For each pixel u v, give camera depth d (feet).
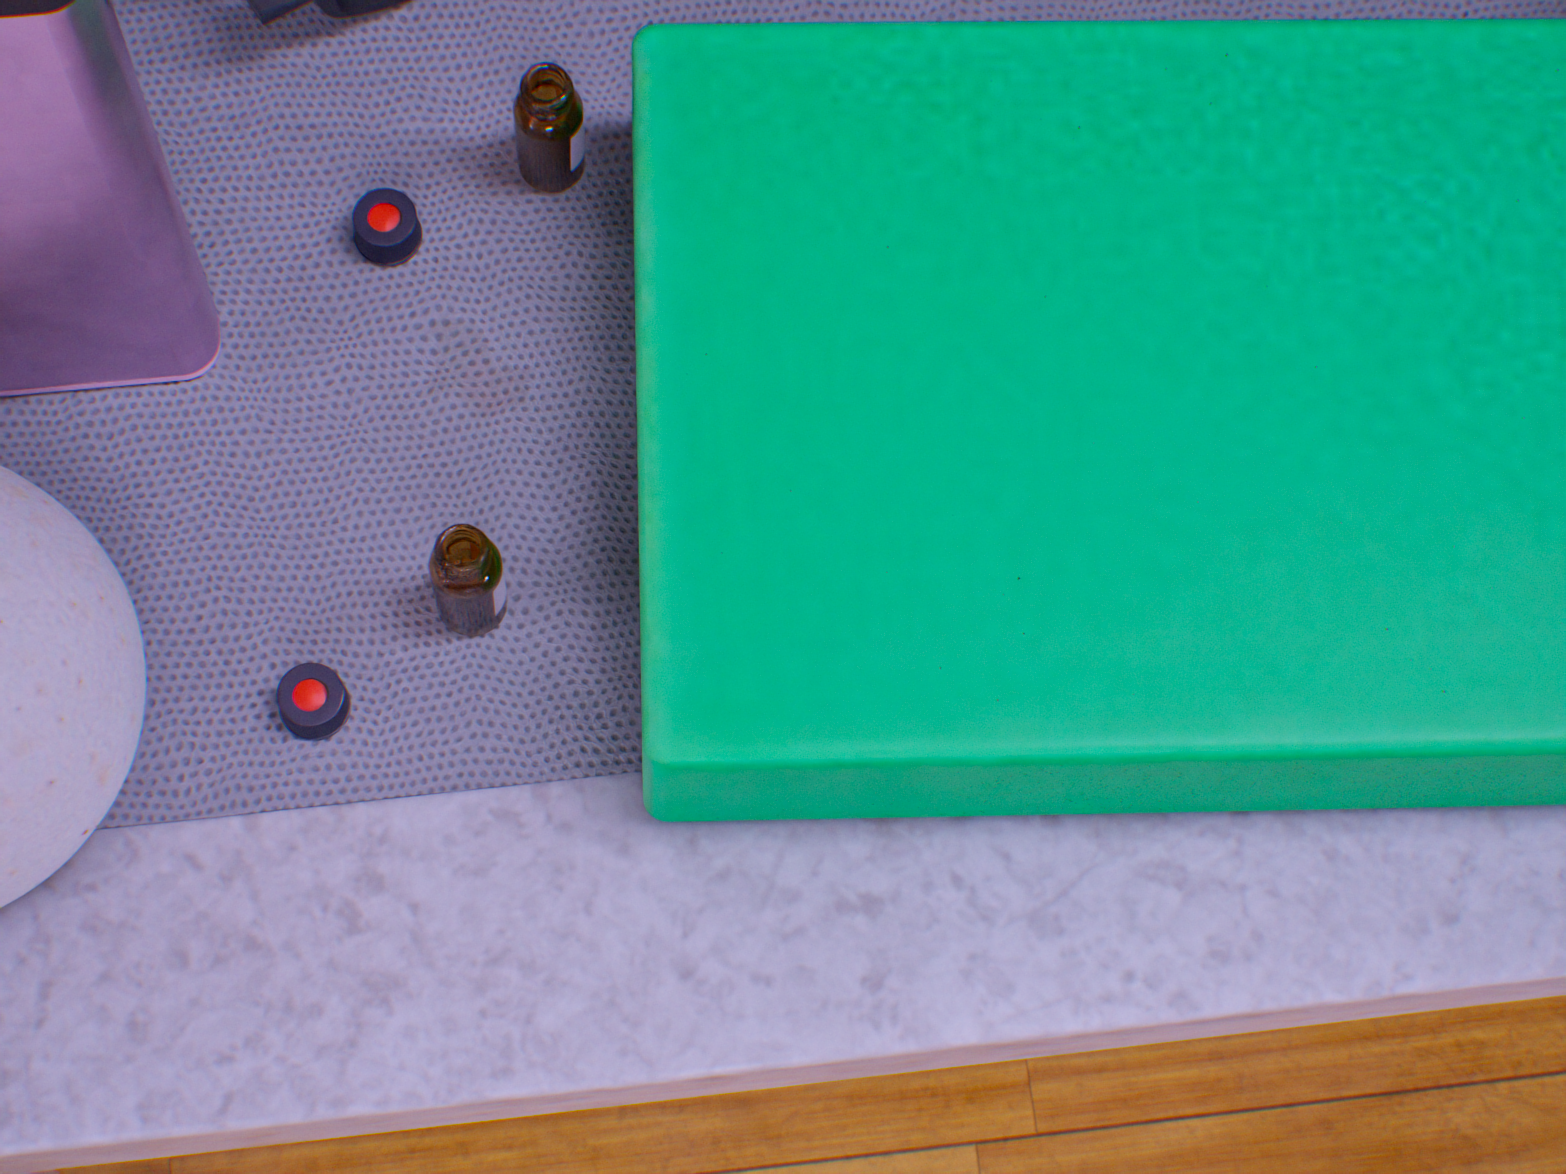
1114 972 1.719
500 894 1.718
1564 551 1.653
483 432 1.790
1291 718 1.622
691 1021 1.703
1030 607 1.633
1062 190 1.700
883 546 1.639
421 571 1.765
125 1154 1.715
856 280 1.681
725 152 1.699
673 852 1.728
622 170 1.837
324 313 1.806
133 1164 4.186
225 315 1.803
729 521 1.640
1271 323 1.683
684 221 1.686
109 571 1.697
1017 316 1.678
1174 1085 4.271
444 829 1.727
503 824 1.729
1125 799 1.701
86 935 1.703
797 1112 4.241
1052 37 1.725
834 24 1.724
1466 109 1.723
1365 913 1.734
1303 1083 4.278
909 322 1.675
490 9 1.864
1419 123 1.720
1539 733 1.624
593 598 1.764
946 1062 1.752
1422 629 1.638
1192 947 1.725
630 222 1.828
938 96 1.713
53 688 1.631
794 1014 1.706
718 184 1.693
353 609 1.757
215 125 1.836
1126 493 1.653
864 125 1.707
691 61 1.713
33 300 1.655
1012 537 1.643
